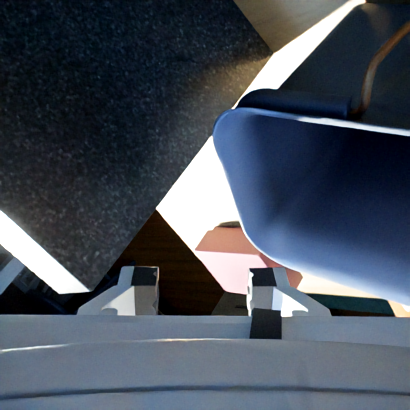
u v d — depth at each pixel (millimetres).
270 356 52
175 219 704
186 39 373
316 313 192
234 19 401
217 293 2709
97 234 316
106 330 169
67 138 313
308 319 177
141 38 352
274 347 53
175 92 361
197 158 578
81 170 315
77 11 328
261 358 51
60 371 50
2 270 1593
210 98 378
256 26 410
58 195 305
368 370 51
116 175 328
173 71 363
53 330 168
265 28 407
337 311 2202
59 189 306
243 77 398
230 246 609
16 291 3002
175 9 371
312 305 197
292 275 609
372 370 51
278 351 53
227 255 608
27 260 328
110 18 341
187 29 374
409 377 50
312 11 376
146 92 348
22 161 296
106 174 324
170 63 362
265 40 416
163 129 352
